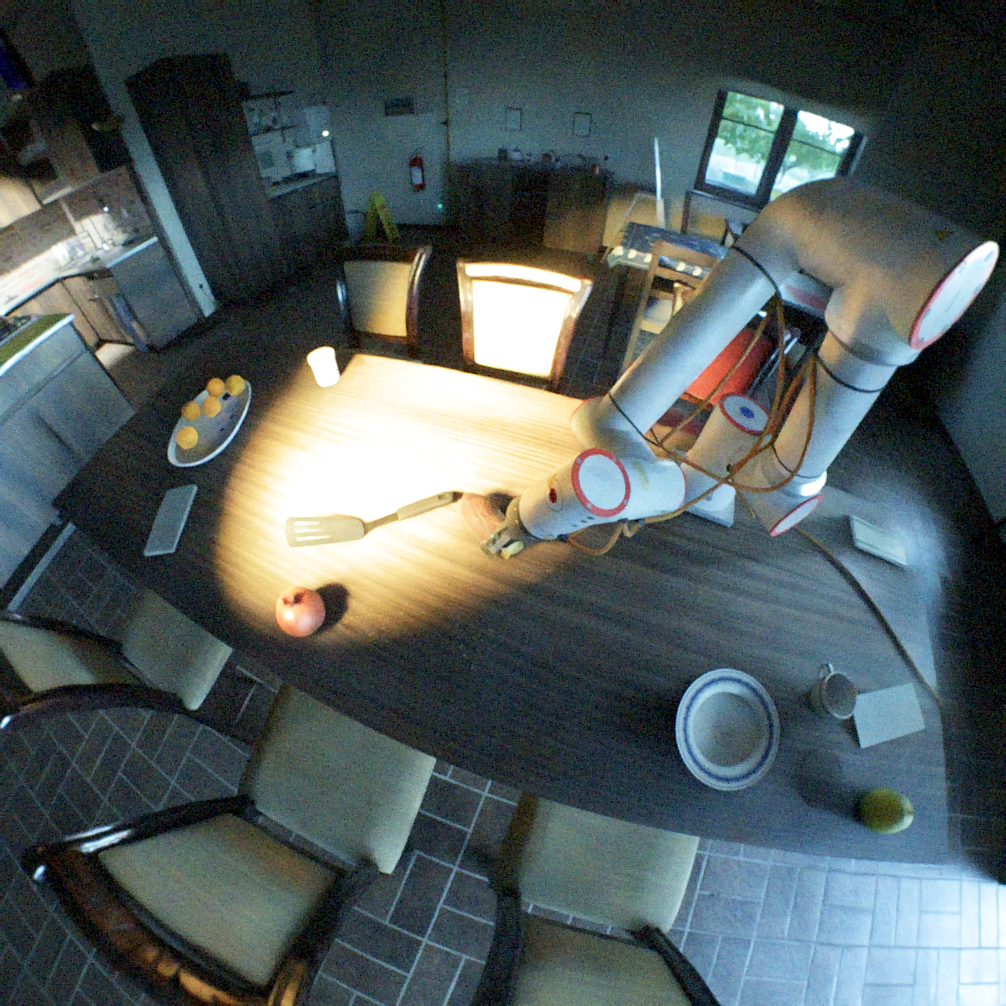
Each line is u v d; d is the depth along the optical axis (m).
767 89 1.796
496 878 0.615
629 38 1.865
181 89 1.376
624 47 1.937
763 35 1.493
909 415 2.337
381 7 1.986
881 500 1.784
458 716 0.552
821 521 0.762
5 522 1.222
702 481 0.718
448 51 2.283
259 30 1.799
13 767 0.877
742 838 0.430
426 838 0.992
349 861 0.931
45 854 0.252
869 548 0.707
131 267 2.079
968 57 0.938
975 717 1.048
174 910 0.290
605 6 1.704
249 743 1.054
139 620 0.870
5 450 1.157
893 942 0.641
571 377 2.236
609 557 0.708
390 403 0.942
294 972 0.283
